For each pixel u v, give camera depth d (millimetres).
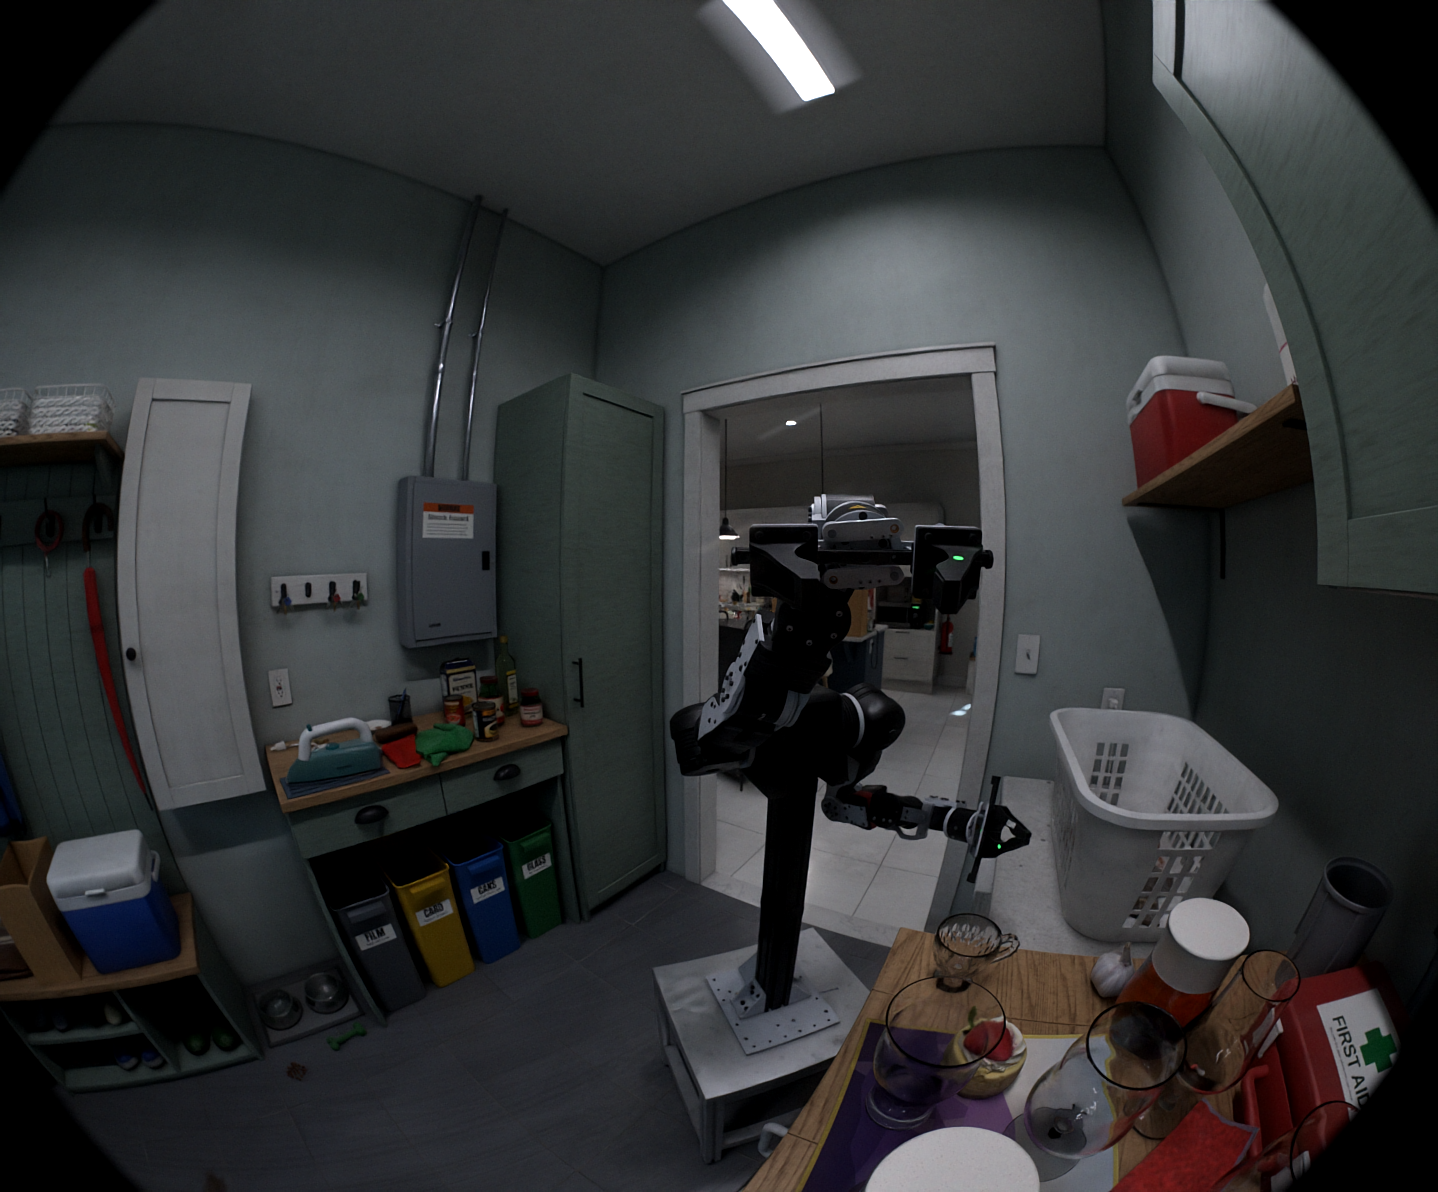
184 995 432
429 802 1103
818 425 4979
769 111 1006
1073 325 983
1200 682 852
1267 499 508
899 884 1818
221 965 618
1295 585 420
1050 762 1135
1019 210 985
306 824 795
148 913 383
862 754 795
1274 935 240
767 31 623
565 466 1453
